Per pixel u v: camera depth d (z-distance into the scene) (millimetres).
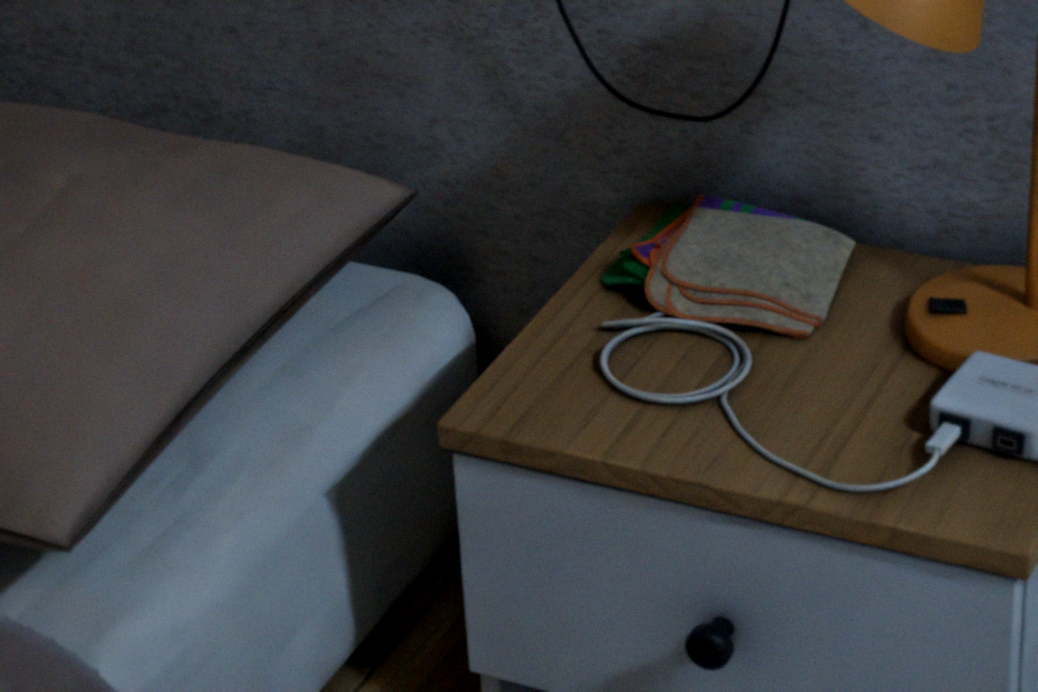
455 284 2095
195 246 1853
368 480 1882
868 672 1667
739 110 1900
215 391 1813
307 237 1914
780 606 1673
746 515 1644
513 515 1736
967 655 1626
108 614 1677
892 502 1618
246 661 1767
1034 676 1669
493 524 1747
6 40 2179
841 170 1887
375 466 1888
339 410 1873
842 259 1850
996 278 1801
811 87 1865
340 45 2030
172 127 2146
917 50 1814
